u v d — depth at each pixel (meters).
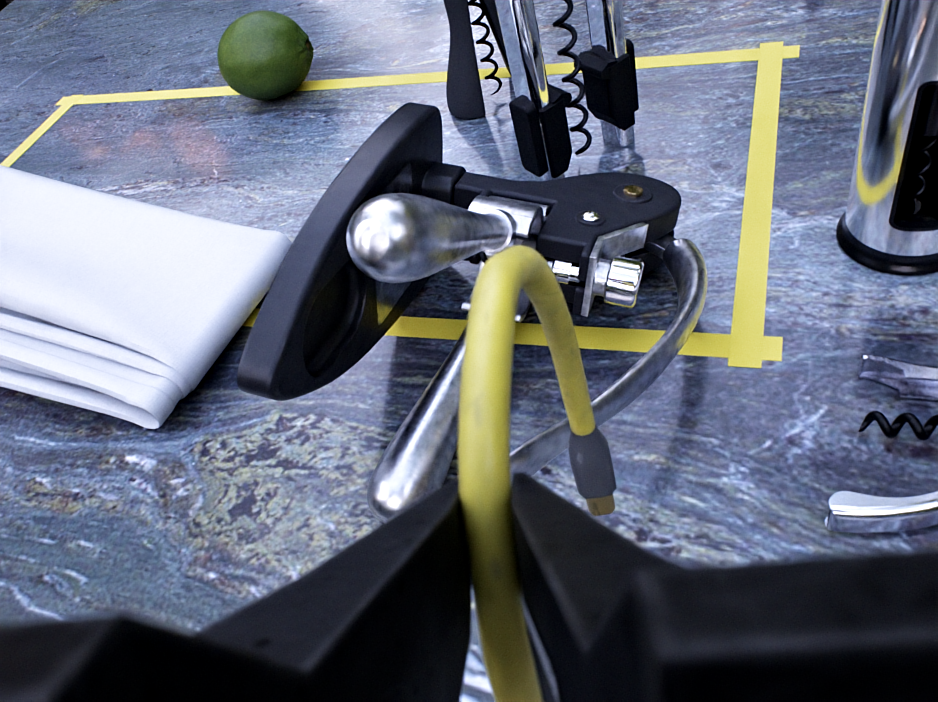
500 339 0.106
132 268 0.422
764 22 0.493
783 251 0.362
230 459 0.363
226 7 0.742
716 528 0.282
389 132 0.333
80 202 0.453
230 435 0.373
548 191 0.358
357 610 0.065
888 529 0.262
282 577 0.314
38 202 0.456
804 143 0.408
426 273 0.240
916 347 0.311
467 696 0.265
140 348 0.380
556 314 0.164
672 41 0.506
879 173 0.312
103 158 0.599
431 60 0.572
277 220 0.484
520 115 0.396
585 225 0.334
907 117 0.287
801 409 0.306
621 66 0.406
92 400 0.386
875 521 0.259
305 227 0.290
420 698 0.078
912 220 0.355
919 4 0.258
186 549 0.335
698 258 0.326
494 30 0.497
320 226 0.290
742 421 0.309
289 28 0.554
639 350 0.345
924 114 0.296
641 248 0.357
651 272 0.375
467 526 0.100
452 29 0.473
